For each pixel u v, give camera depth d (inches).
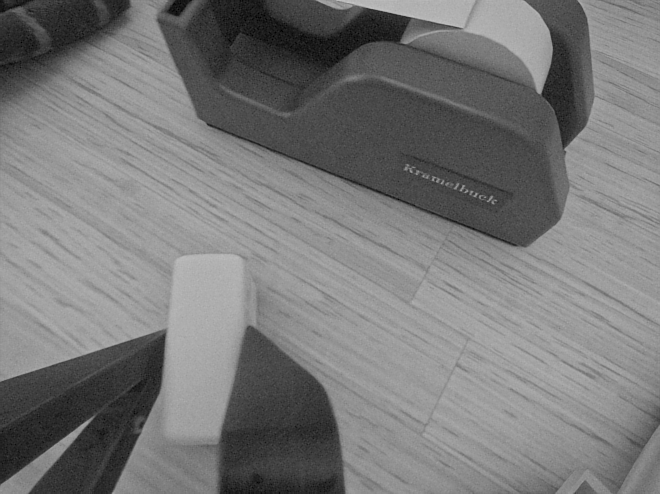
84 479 3.99
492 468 5.94
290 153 7.19
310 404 3.10
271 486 2.59
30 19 7.22
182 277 5.24
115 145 7.52
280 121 6.47
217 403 4.76
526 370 6.40
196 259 5.33
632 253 7.08
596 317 6.70
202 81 6.39
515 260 6.99
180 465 5.85
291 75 7.36
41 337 6.37
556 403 6.25
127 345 4.73
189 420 4.70
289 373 3.74
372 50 5.18
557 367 6.43
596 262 7.01
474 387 6.29
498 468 5.94
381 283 6.79
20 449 3.06
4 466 2.93
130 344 4.77
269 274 6.79
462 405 6.20
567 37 5.41
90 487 3.93
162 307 6.57
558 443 6.07
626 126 7.94
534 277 6.90
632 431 6.15
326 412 2.96
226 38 6.54
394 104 5.15
